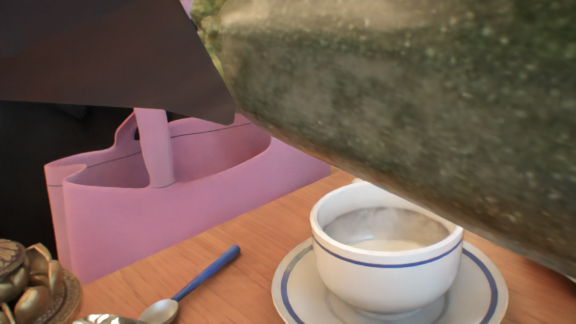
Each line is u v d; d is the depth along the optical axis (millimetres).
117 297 421
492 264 396
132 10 50
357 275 337
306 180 664
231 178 584
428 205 99
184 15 57
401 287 334
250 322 386
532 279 405
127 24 53
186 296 416
